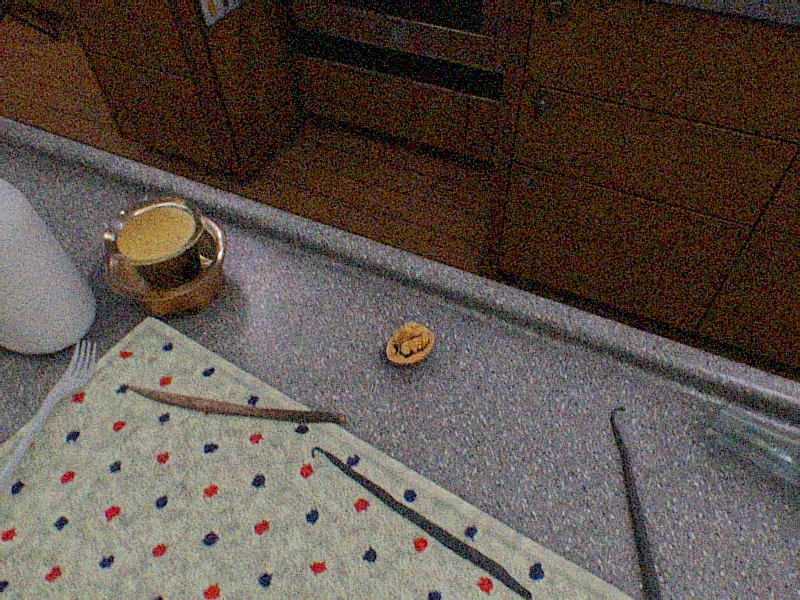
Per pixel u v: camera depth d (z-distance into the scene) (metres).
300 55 2.042
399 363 0.473
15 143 0.680
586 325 0.484
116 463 0.437
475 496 0.419
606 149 1.284
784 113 1.078
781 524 0.402
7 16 2.936
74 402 0.471
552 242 1.535
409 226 1.925
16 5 2.949
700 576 0.383
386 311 0.526
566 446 0.441
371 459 0.434
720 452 0.435
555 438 0.446
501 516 0.410
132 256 0.483
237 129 1.945
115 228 0.500
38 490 0.426
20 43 2.760
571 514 0.410
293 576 0.385
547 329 0.496
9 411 0.472
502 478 0.427
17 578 0.388
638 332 0.478
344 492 0.419
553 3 1.110
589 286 1.585
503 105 1.338
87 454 0.442
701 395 0.465
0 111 2.406
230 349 0.504
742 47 1.034
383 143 2.207
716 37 1.041
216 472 0.431
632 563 0.389
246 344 0.507
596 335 0.480
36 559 0.396
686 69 1.100
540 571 0.383
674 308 1.508
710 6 0.999
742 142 1.147
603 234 1.446
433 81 1.910
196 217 0.506
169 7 1.610
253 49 1.889
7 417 0.468
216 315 0.528
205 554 0.395
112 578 0.387
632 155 1.267
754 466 0.428
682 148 1.208
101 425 0.457
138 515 0.413
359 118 2.127
